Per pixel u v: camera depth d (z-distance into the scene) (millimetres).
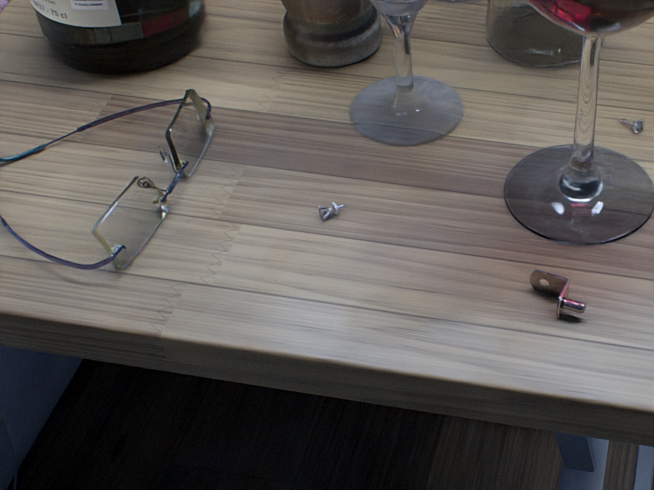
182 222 554
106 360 523
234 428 1363
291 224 553
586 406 481
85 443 1345
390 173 581
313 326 506
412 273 531
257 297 519
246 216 557
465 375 488
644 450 1345
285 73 642
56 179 575
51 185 572
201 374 517
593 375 488
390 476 1317
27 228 549
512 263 536
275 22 678
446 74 643
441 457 1336
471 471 1323
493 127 609
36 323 512
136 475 1314
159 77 638
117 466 1322
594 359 495
